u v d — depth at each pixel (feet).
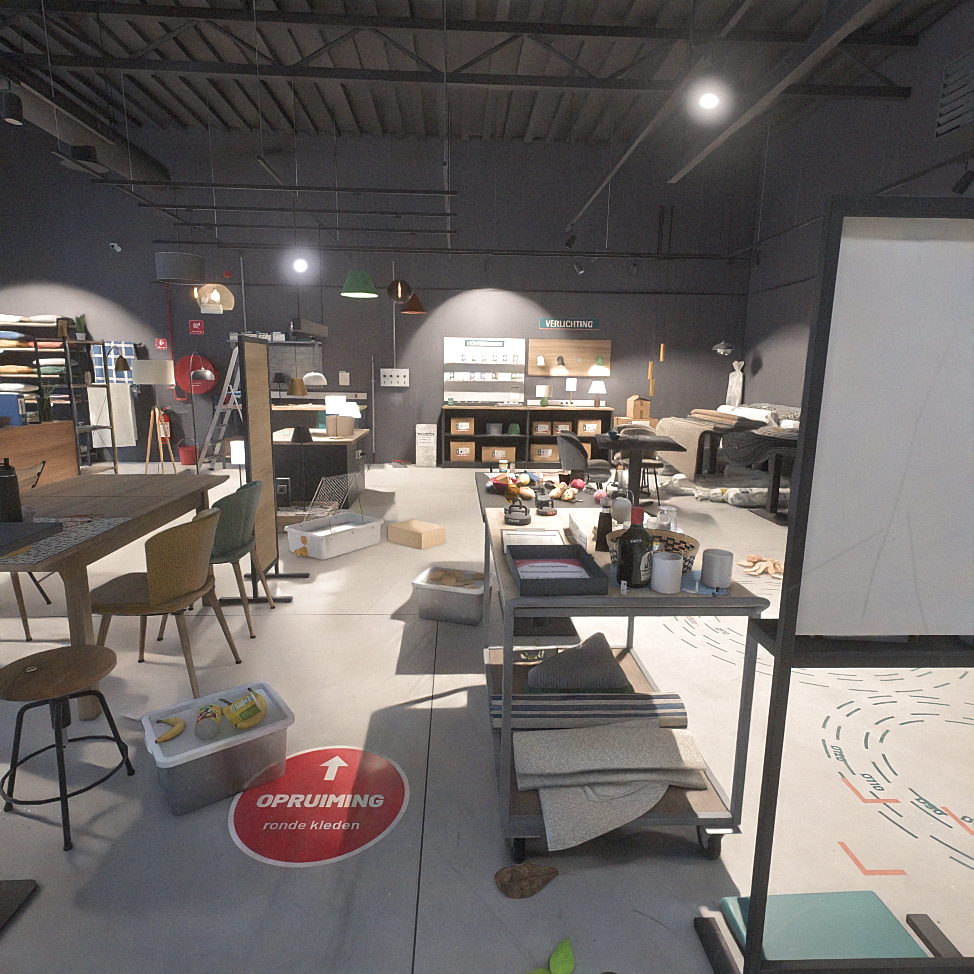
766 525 19.622
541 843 6.286
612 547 6.160
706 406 31.502
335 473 20.762
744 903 5.472
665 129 27.072
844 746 8.018
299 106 25.259
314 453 20.607
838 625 4.122
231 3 18.268
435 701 8.926
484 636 9.285
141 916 5.417
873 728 8.439
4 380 29.567
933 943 5.195
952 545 4.053
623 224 29.690
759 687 9.475
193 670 8.634
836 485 3.942
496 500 10.775
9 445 20.100
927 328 3.784
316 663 10.025
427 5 18.566
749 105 10.256
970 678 9.891
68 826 6.152
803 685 9.561
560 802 5.963
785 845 6.323
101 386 25.735
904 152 20.072
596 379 30.994
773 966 4.538
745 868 6.021
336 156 28.567
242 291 29.338
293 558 15.519
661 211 27.546
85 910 5.475
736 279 30.408
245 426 11.890
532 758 6.402
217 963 5.001
